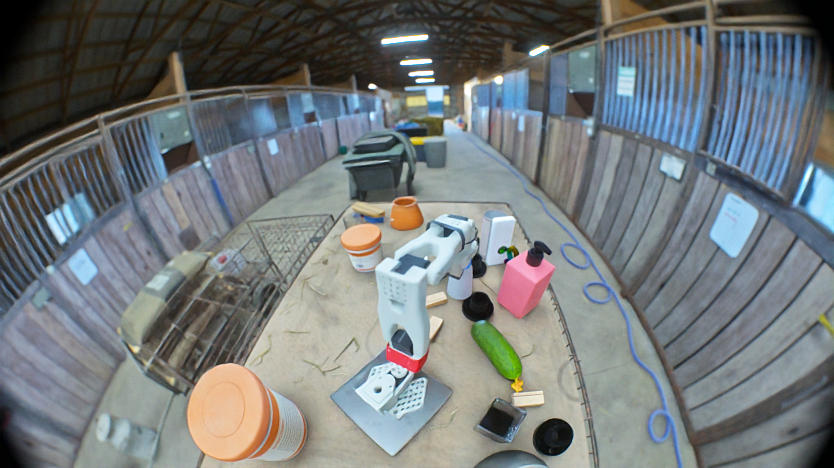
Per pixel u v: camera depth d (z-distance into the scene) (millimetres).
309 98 4260
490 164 4196
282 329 443
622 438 487
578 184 1985
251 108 2523
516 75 2971
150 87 1661
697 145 466
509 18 3923
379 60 10312
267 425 168
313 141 4825
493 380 333
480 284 537
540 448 203
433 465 216
